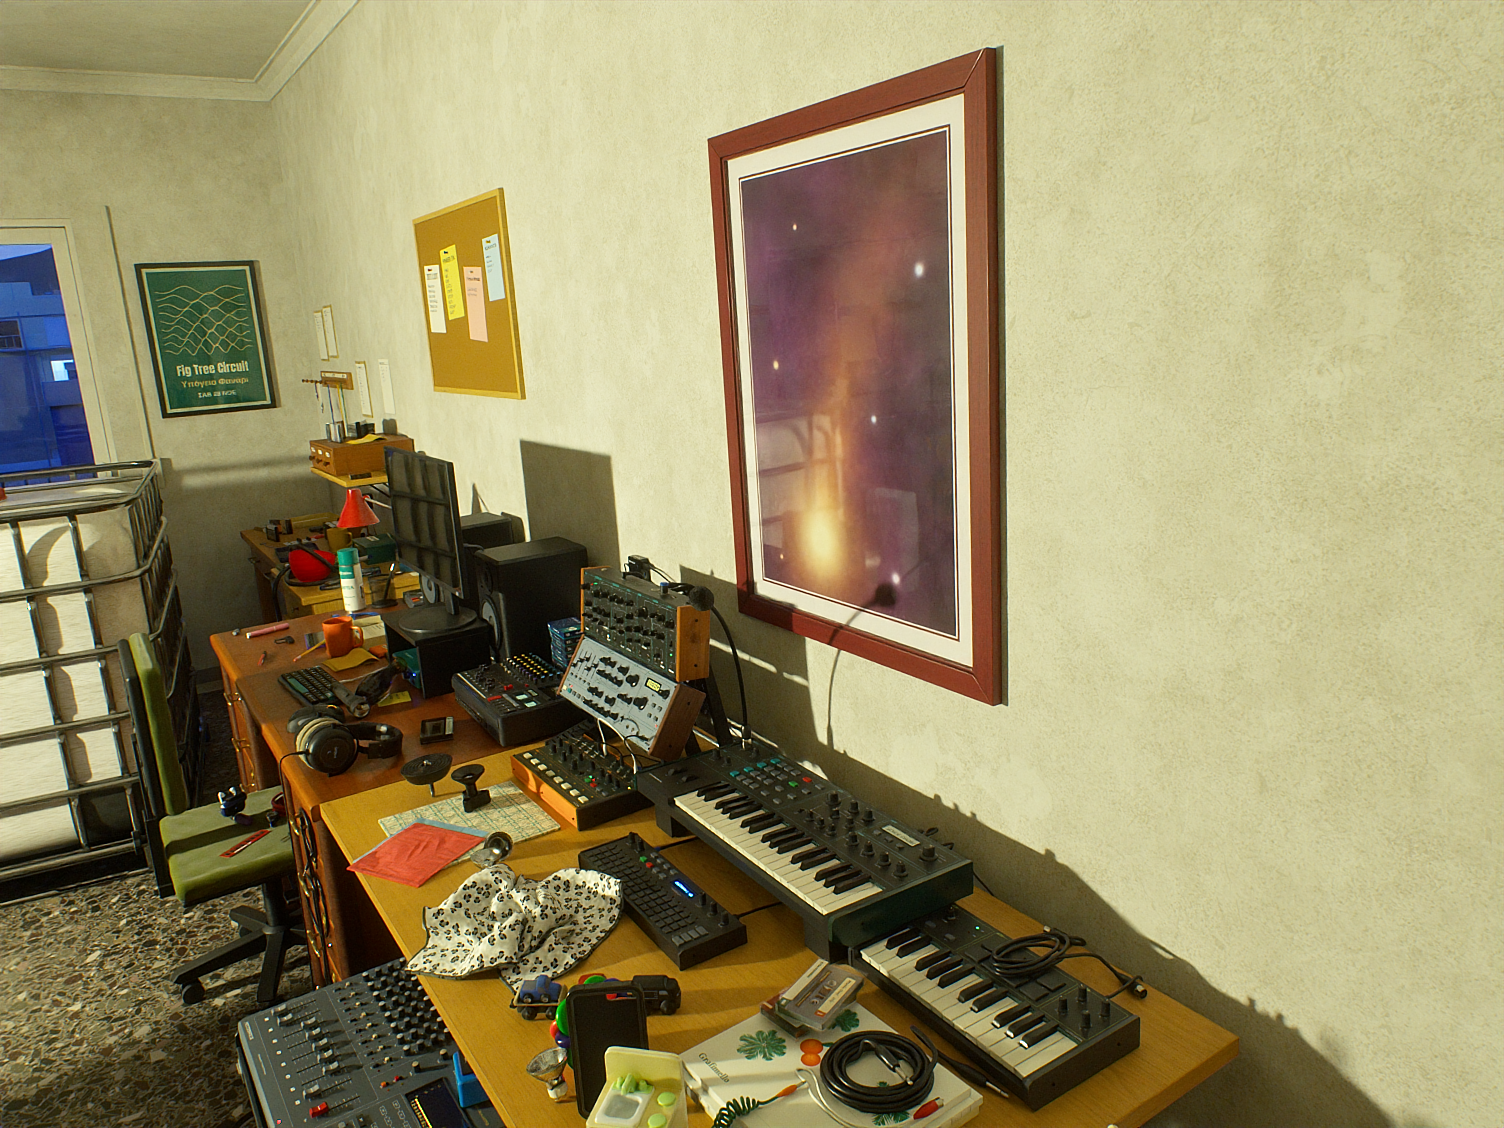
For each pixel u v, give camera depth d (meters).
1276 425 1.129
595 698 2.124
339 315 4.563
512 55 2.603
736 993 1.381
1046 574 1.438
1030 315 1.384
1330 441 1.084
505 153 2.745
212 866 2.497
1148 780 1.353
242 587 5.224
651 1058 1.085
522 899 1.570
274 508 5.250
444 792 2.037
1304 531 1.124
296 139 4.669
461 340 3.253
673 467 2.274
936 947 1.389
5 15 3.720
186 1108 2.300
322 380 5.000
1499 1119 1.059
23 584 3.064
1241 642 1.209
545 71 2.464
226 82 4.810
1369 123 1.002
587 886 1.626
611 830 1.843
